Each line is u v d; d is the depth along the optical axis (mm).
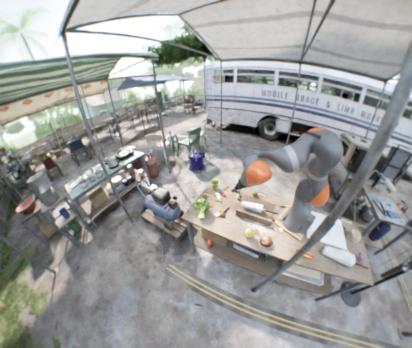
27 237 1558
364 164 267
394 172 1703
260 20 1303
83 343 668
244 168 700
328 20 896
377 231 1110
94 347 668
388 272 814
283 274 1113
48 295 944
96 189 2083
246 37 1813
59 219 1452
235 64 3859
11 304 681
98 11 579
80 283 1189
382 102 2005
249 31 1623
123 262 1523
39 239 1584
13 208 2145
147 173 2708
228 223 1107
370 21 599
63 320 783
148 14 1092
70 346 607
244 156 3762
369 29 684
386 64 982
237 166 3345
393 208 993
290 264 657
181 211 1917
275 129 4251
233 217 1164
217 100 4905
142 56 1605
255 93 4084
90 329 798
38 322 667
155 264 1537
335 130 3265
